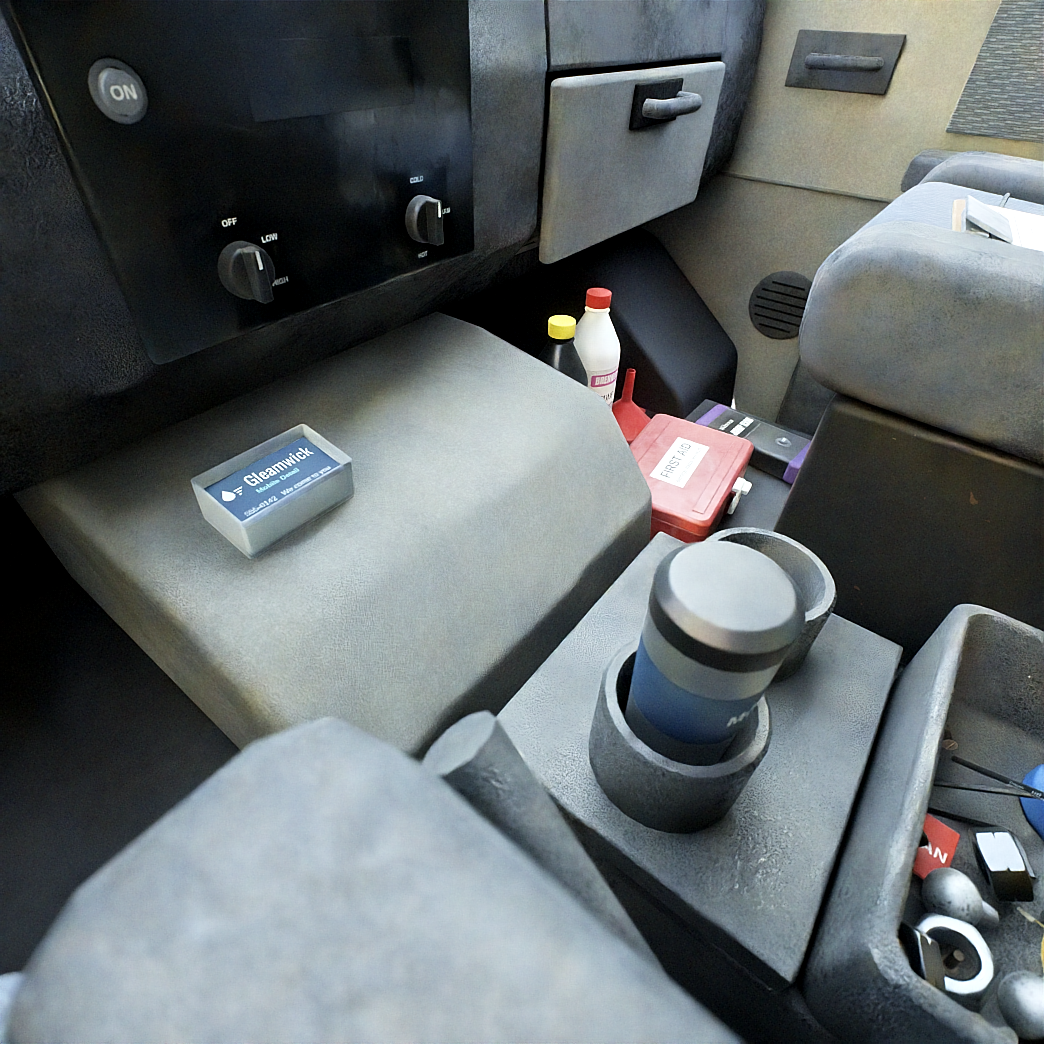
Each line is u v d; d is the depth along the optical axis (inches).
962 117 32.10
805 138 37.04
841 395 22.18
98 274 13.59
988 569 21.58
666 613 10.94
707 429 35.33
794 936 12.77
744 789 15.15
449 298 27.00
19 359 13.12
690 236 44.49
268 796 4.83
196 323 15.27
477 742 8.02
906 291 17.24
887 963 10.23
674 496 30.42
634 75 25.85
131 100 12.07
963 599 22.72
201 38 12.77
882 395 19.14
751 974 13.34
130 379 15.26
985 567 21.60
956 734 17.23
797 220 39.64
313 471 17.55
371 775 5.04
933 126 33.16
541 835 8.16
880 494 22.58
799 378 42.61
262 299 15.45
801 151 37.51
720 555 11.74
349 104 15.98
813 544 25.50
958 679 17.71
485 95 20.27
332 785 4.87
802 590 18.02
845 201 37.46
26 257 12.42
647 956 8.98
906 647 25.33
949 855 14.50
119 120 12.17
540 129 23.24
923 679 15.65
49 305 13.11
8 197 11.77
